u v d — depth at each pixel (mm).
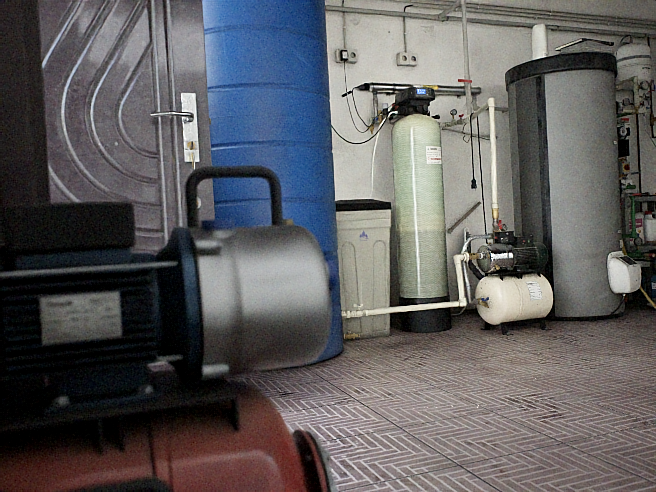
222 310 604
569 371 2474
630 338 3078
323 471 685
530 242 3500
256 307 617
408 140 3568
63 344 563
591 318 3677
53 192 1851
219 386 650
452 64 4409
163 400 605
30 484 531
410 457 1636
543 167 3739
